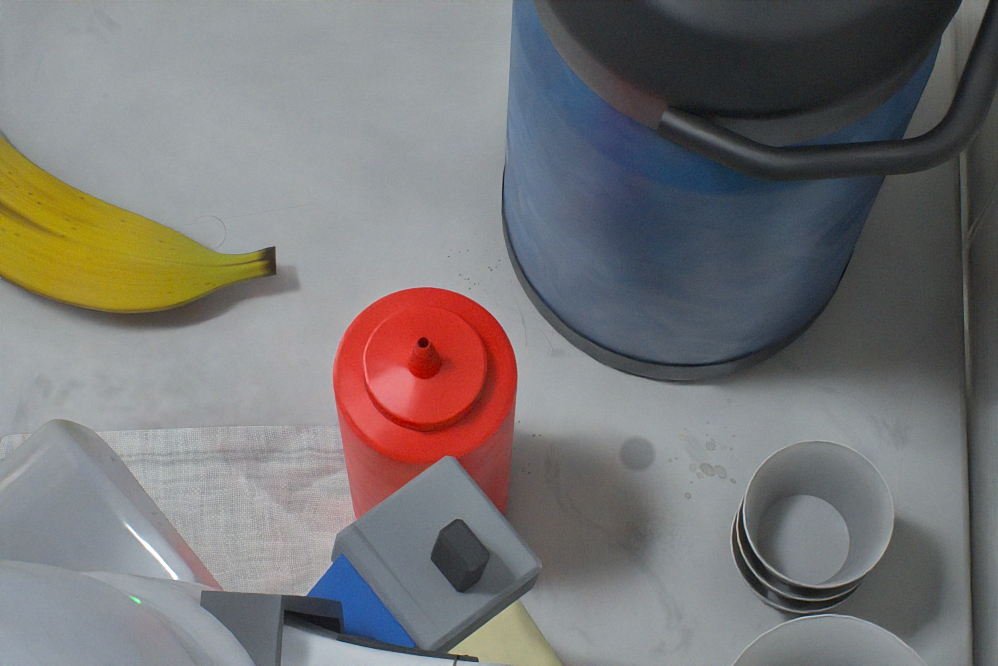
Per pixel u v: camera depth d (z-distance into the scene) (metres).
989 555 0.934
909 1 0.712
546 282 0.932
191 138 0.993
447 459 0.640
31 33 1.004
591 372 0.970
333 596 0.631
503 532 0.634
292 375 0.968
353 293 0.977
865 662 0.822
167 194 0.987
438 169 0.991
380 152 0.993
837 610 0.946
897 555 0.952
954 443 0.964
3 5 1.007
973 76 0.718
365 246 0.982
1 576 0.486
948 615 0.946
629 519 0.954
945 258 0.984
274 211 0.985
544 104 0.792
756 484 0.880
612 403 0.966
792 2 0.704
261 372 0.968
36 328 0.971
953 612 0.946
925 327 0.976
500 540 0.633
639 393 0.968
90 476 0.655
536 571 0.632
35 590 0.486
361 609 0.628
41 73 1.000
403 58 1.004
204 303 0.975
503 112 0.998
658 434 0.963
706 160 0.762
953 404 0.968
